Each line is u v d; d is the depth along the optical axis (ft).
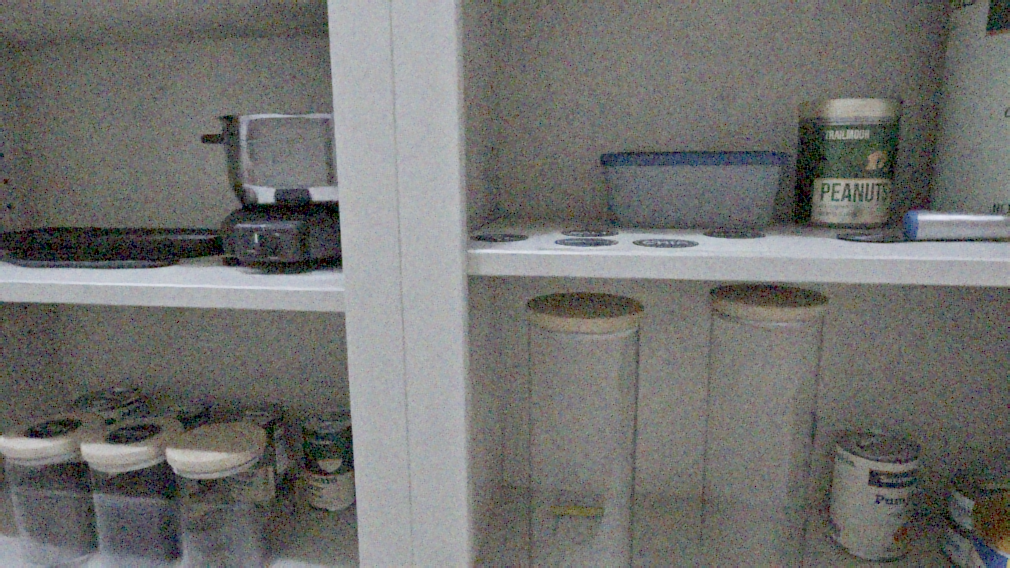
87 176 2.769
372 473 1.702
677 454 2.573
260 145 1.923
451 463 1.659
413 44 1.474
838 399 2.429
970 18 1.827
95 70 2.670
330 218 1.966
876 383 2.396
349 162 1.552
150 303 1.801
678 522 2.433
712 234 1.835
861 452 2.157
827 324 2.385
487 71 2.217
